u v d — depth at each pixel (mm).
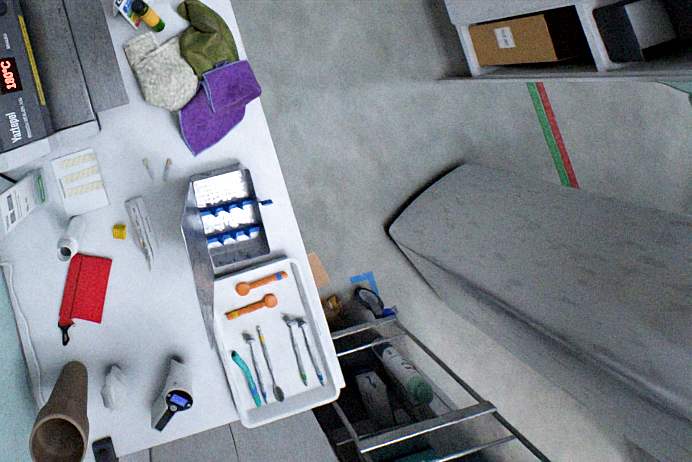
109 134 512
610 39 903
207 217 505
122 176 509
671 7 914
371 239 1374
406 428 841
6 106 377
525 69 1166
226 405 491
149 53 493
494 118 1408
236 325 494
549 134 1405
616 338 717
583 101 1415
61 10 474
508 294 908
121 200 507
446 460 770
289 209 508
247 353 492
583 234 893
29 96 403
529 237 969
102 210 506
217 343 476
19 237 502
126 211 506
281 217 508
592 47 930
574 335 768
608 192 1395
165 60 488
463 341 1355
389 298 1361
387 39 1423
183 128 486
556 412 1342
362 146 1396
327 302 1345
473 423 827
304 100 1404
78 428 393
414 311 1359
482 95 1413
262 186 510
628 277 771
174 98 473
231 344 493
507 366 1351
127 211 501
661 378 643
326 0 1430
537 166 1398
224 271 502
